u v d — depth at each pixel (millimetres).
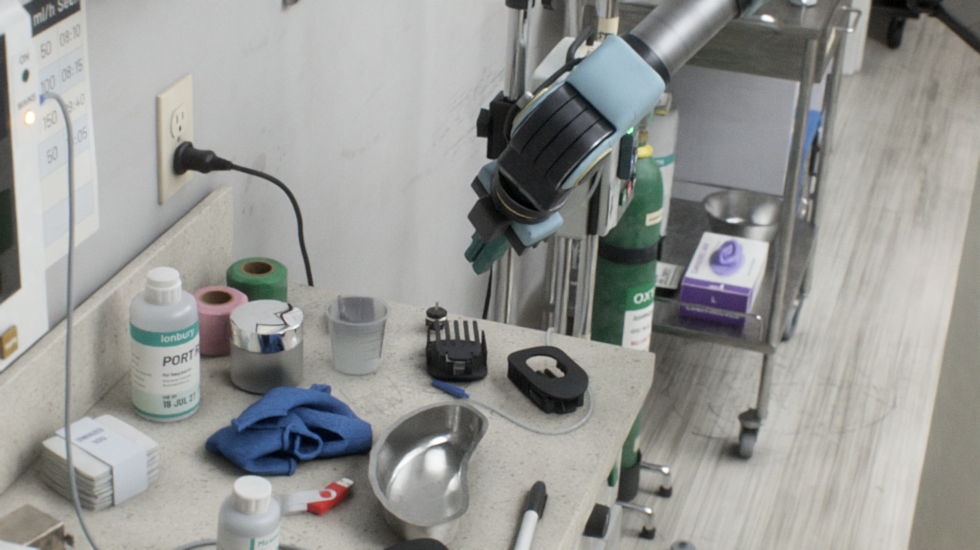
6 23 1111
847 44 5344
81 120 1617
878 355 3800
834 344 3834
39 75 1534
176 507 1552
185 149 1826
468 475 1621
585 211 2000
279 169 2106
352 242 2406
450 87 2718
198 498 1566
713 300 3323
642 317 3034
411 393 1747
